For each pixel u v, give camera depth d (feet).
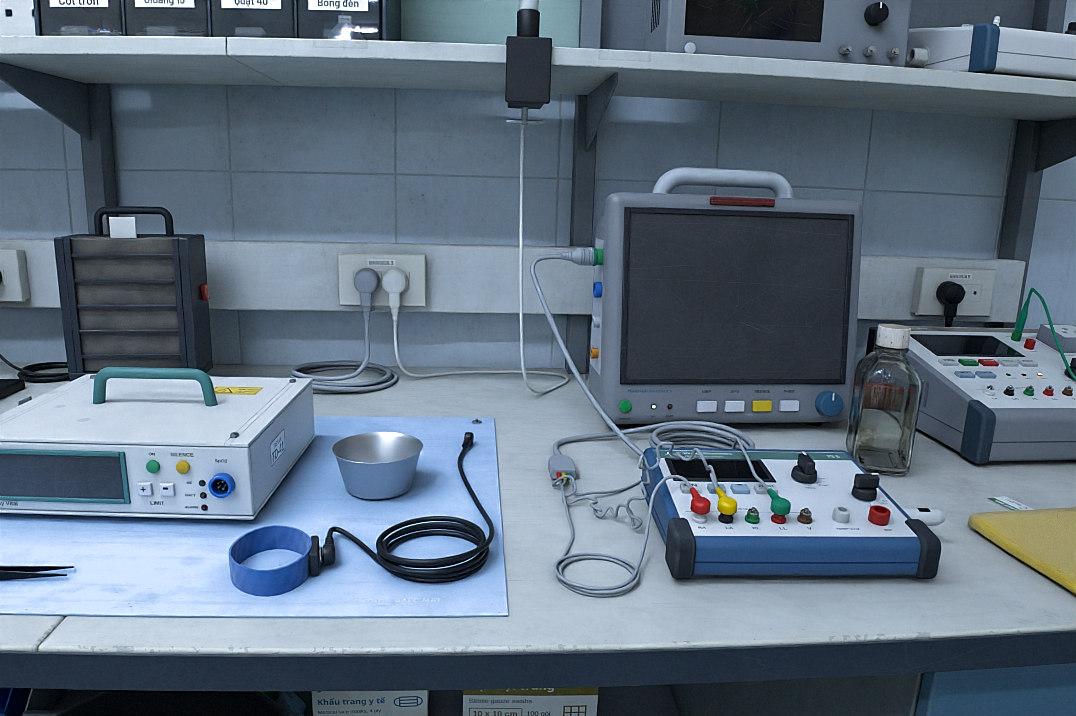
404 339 3.864
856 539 1.788
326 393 3.322
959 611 1.686
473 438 2.709
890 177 3.843
